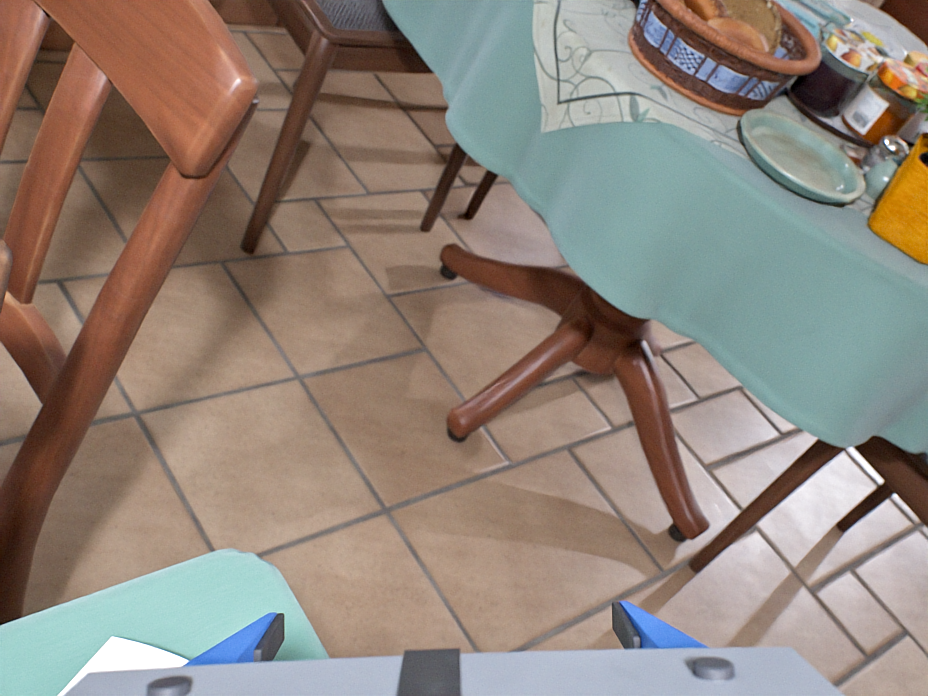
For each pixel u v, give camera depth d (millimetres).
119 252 1751
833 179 1238
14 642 473
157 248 670
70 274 1671
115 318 695
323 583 1465
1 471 1383
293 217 2015
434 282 2064
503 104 1304
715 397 2205
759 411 2238
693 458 2023
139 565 1369
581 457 1884
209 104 607
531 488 1774
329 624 1425
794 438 2219
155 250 670
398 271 2039
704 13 1250
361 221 2102
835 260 1154
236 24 2426
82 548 1353
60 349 765
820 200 1174
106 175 1871
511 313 2101
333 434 1668
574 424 1941
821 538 2019
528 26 1279
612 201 1208
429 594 1529
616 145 1211
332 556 1503
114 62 658
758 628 1775
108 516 1400
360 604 1467
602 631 1622
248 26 2444
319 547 1504
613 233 1206
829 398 1179
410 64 1772
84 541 1361
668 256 1207
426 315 1979
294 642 529
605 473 1882
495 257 2218
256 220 1835
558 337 1767
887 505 2190
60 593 1301
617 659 164
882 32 1774
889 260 1168
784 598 1855
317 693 152
